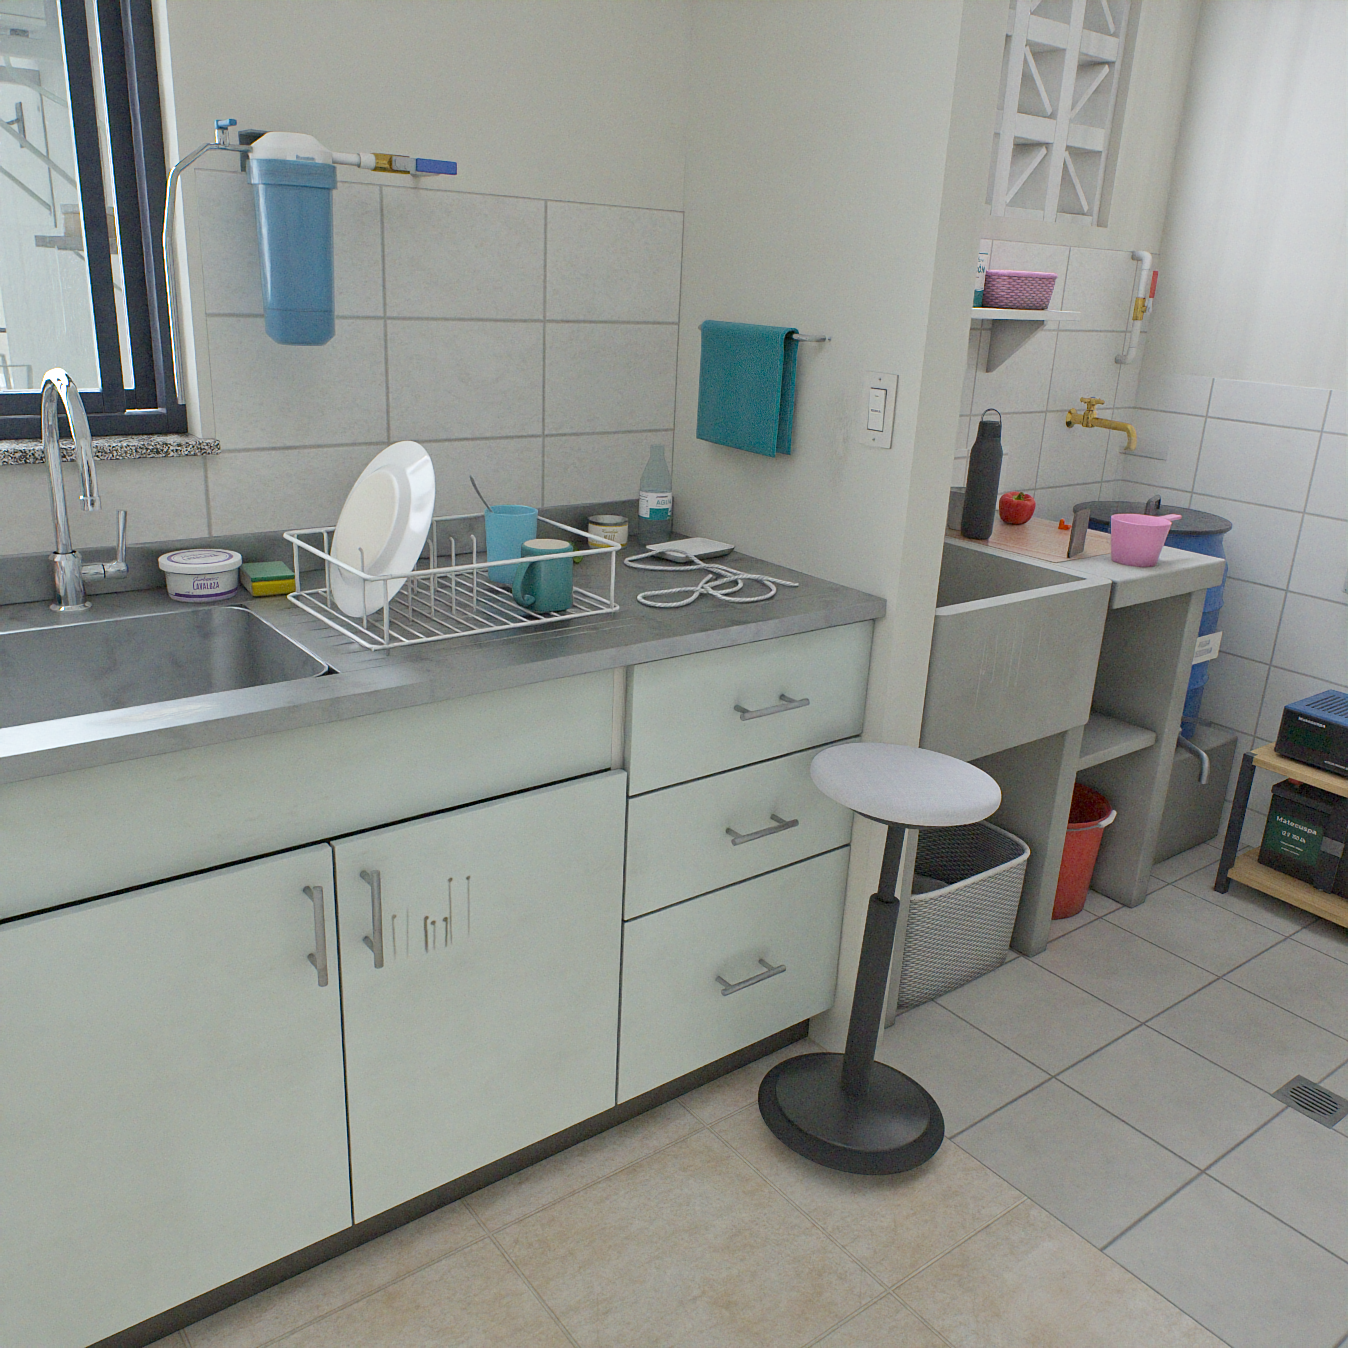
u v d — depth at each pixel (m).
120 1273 1.463
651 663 1.707
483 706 1.575
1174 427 3.184
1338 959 2.671
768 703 1.880
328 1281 1.700
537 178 2.007
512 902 1.676
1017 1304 1.721
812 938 2.125
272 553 1.896
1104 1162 2.011
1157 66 2.921
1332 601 2.933
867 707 2.031
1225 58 2.929
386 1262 1.738
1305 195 2.835
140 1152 1.433
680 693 1.758
